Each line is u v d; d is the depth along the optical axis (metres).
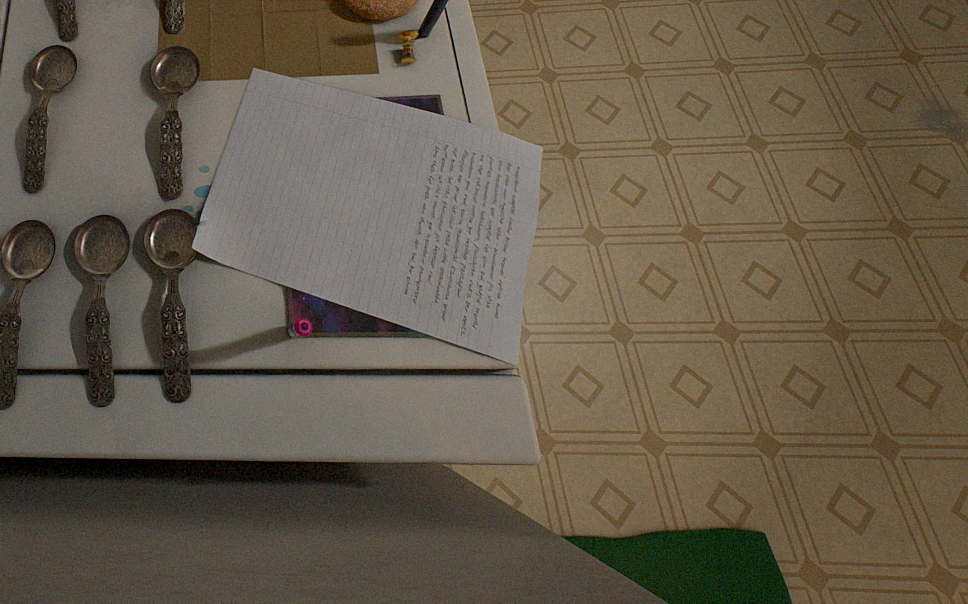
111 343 0.477
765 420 1.166
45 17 0.637
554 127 1.455
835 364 1.190
